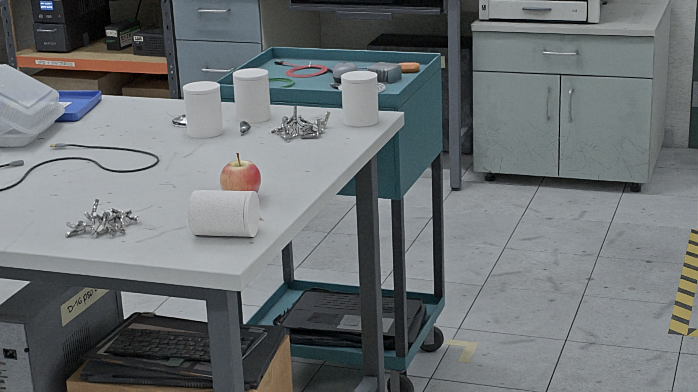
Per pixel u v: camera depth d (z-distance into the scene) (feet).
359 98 8.620
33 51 16.723
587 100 14.415
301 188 7.562
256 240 6.810
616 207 14.311
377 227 9.148
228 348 6.772
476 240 13.555
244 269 6.449
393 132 8.776
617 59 14.142
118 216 7.144
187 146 8.435
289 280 11.502
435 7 14.321
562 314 11.773
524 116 14.723
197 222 6.781
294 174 7.808
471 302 12.100
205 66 15.517
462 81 15.932
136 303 12.396
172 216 7.207
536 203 14.528
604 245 13.282
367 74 8.704
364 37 17.070
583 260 12.933
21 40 18.855
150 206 7.376
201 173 7.899
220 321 6.728
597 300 12.027
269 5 15.313
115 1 18.114
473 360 10.990
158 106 9.387
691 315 11.648
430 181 15.384
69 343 8.639
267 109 8.911
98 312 8.991
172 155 8.266
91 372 8.247
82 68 16.266
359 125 8.688
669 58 15.850
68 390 8.316
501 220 14.072
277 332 8.672
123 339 8.600
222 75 15.484
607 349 11.084
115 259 6.642
